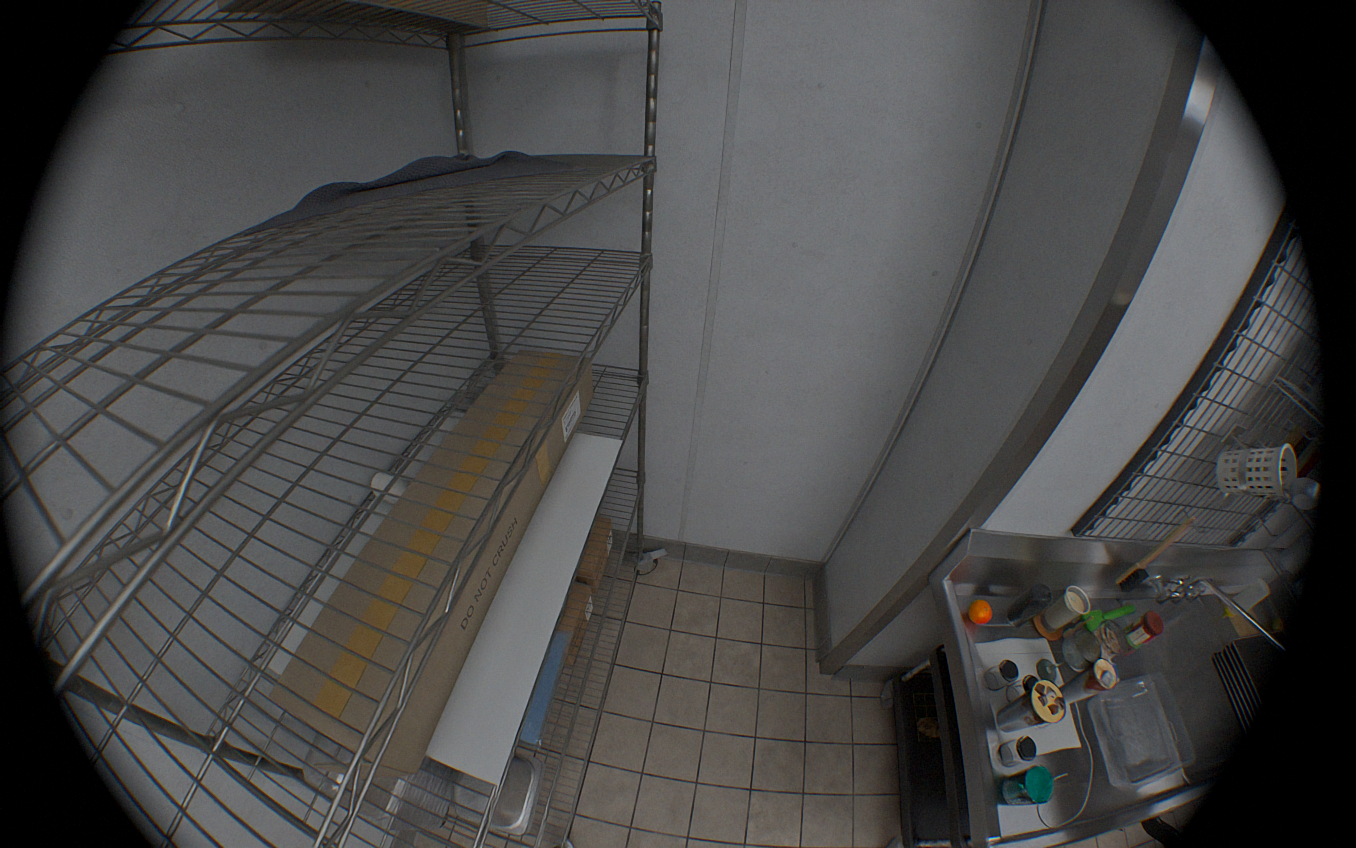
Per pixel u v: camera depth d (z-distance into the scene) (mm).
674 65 793
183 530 104
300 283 599
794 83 771
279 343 579
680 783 1223
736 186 955
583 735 1348
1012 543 829
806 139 848
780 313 1149
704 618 1770
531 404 870
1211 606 727
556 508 808
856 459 1427
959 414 953
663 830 1087
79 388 250
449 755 443
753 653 1641
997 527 841
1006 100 657
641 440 1353
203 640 429
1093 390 575
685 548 1939
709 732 1379
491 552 626
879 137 803
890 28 639
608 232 1091
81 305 238
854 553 1523
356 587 295
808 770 1247
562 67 825
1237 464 435
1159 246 389
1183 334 449
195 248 385
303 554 672
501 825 590
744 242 1043
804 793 1179
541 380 940
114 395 124
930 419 1109
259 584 560
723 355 1272
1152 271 416
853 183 887
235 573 509
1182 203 336
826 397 1292
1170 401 530
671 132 897
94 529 68
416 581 308
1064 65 483
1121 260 438
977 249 896
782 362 1247
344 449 779
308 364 654
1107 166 440
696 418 1443
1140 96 332
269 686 553
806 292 1094
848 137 822
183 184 336
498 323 1346
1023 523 817
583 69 824
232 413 126
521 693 530
